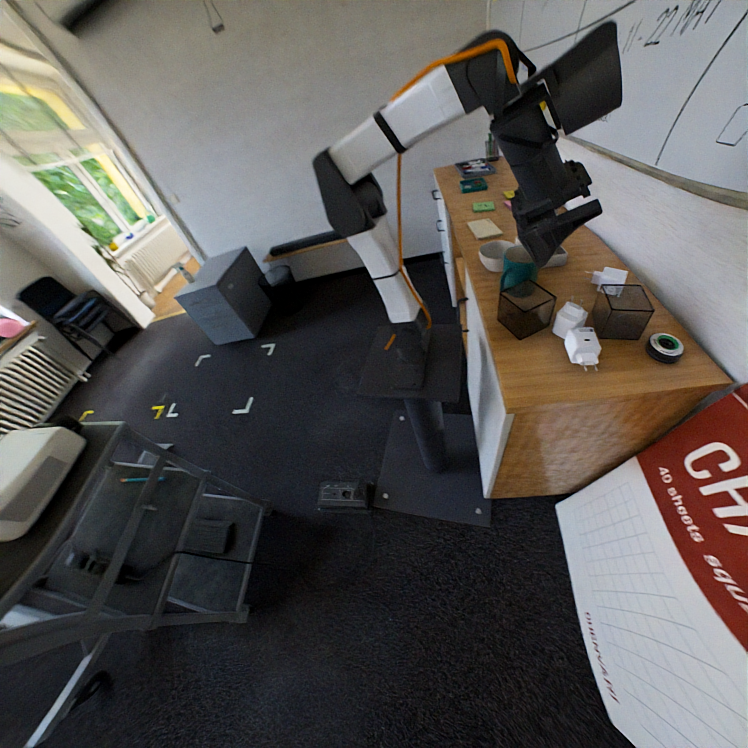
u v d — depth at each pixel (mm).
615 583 587
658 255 494
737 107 324
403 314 536
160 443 1752
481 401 816
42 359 2409
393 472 1209
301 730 701
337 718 701
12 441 546
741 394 351
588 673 630
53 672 983
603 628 606
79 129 2787
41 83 2716
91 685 878
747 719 375
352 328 1962
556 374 472
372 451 1317
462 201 1064
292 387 1746
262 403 1728
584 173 282
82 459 564
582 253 665
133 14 1186
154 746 766
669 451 477
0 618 377
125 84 1381
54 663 1002
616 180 573
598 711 591
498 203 974
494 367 553
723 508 371
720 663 387
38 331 2420
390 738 649
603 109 209
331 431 1454
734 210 341
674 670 444
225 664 859
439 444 964
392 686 727
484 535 961
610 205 620
